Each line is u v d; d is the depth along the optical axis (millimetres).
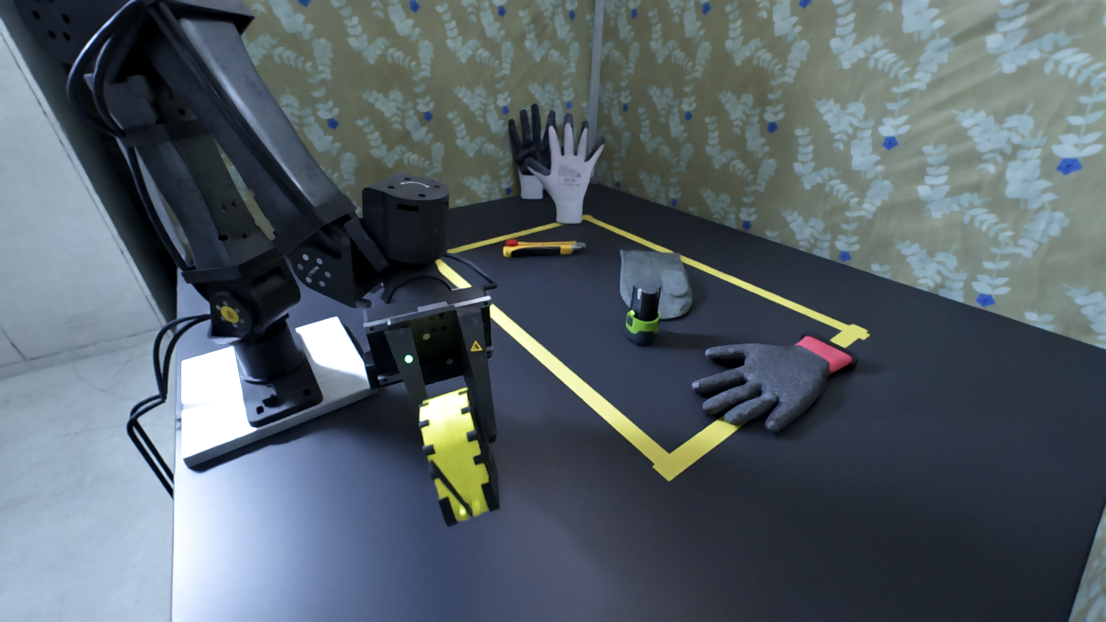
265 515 402
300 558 368
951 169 706
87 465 1536
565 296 757
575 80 1232
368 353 427
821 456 462
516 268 853
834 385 560
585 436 484
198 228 424
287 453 462
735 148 988
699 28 974
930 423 504
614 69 1203
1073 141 600
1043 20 591
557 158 995
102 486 1463
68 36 337
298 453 462
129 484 1469
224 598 342
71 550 1279
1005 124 645
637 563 365
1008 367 594
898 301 747
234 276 439
